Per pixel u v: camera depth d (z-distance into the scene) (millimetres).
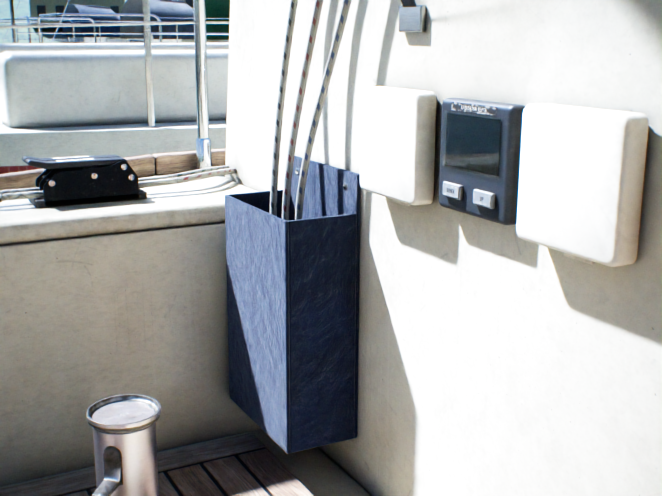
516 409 849
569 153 704
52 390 1167
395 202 986
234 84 1405
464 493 944
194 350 1255
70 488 1130
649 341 690
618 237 669
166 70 3148
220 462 1199
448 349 942
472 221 880
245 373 1206
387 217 1026
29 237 1133
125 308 1201
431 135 906
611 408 735
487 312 873
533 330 814
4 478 1150
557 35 745
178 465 1190
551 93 759
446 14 881
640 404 706
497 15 811
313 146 1178
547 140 725
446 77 893
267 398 1143
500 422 874
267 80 1289
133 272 1201
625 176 658
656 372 687
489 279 865
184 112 3212
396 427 1060
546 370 803
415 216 972
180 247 1229
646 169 674
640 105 673
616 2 683
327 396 1114
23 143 2844
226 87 3268
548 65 758
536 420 824
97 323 1186
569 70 736
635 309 699
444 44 890
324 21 1112
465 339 912
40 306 1148
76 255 1163
